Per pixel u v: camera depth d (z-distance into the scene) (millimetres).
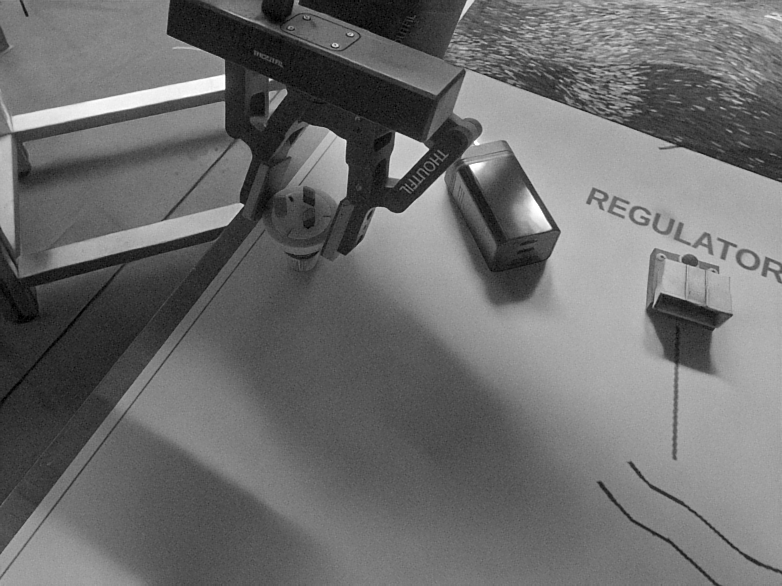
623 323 456
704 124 559
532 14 637
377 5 368
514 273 475
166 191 1416
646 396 429
